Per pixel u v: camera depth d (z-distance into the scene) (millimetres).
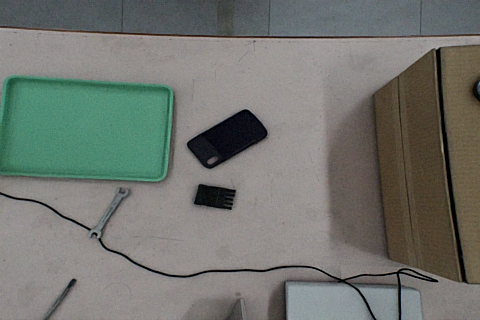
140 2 1840
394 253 798
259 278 824
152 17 1831
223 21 1819
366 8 1836
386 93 804
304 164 855
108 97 873
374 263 828
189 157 857
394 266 827
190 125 867
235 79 881
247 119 852
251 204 844
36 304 818
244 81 880
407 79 717
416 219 697
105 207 843
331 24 1827
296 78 881
